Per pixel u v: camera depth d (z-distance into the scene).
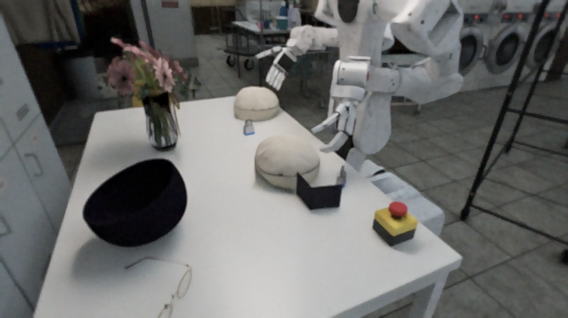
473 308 1.313
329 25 5.502
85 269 0.604
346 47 1.030
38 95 2.815
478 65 4.006
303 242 0.676
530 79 4.521
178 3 4.852
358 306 0.547
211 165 0.967
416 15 0.776
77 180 0.882
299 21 3.561
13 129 1.218
